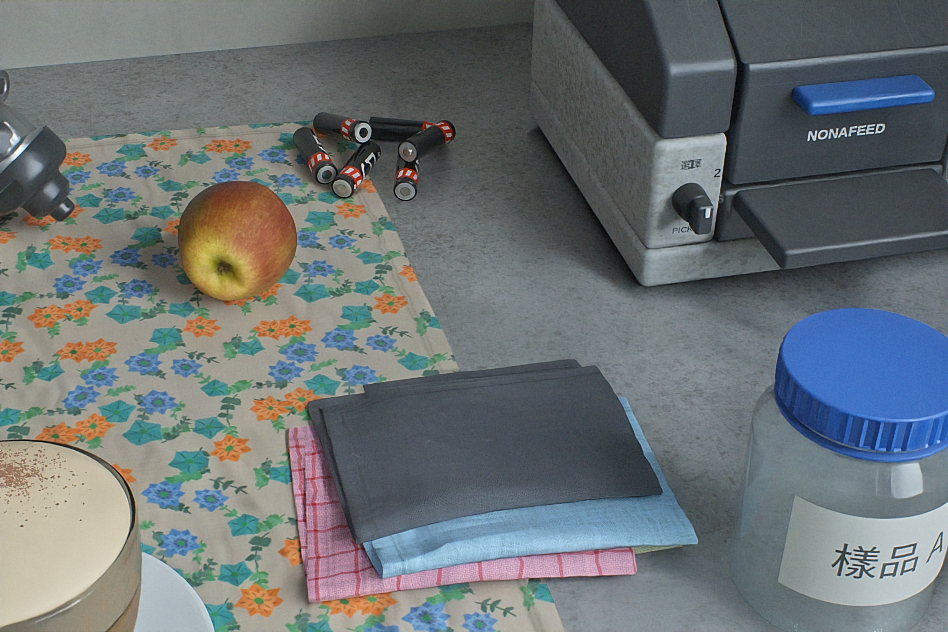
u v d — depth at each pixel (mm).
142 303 799
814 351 584
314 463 694
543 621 622
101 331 777
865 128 790
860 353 584
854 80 771
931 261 855
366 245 851
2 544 505
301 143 920
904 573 589
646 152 777
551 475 666
